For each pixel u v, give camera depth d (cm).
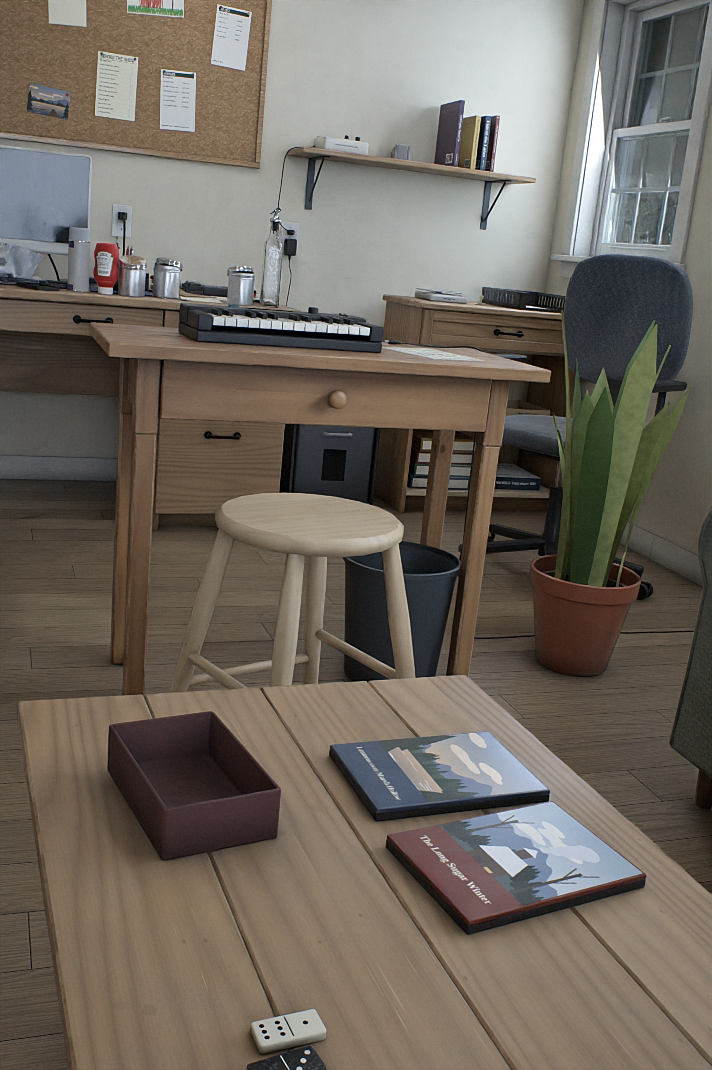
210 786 100.5
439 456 245.1
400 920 83.6
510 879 88.4
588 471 237.6
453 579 231.9
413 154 406.9
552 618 250.8
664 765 211.4
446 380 213.6
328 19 382.4
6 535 321.0
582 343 340.7
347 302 415.2
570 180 421.7
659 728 228.8
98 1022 69.3
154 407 196.7
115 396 396.3
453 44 399.8
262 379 201.1
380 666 191.4
